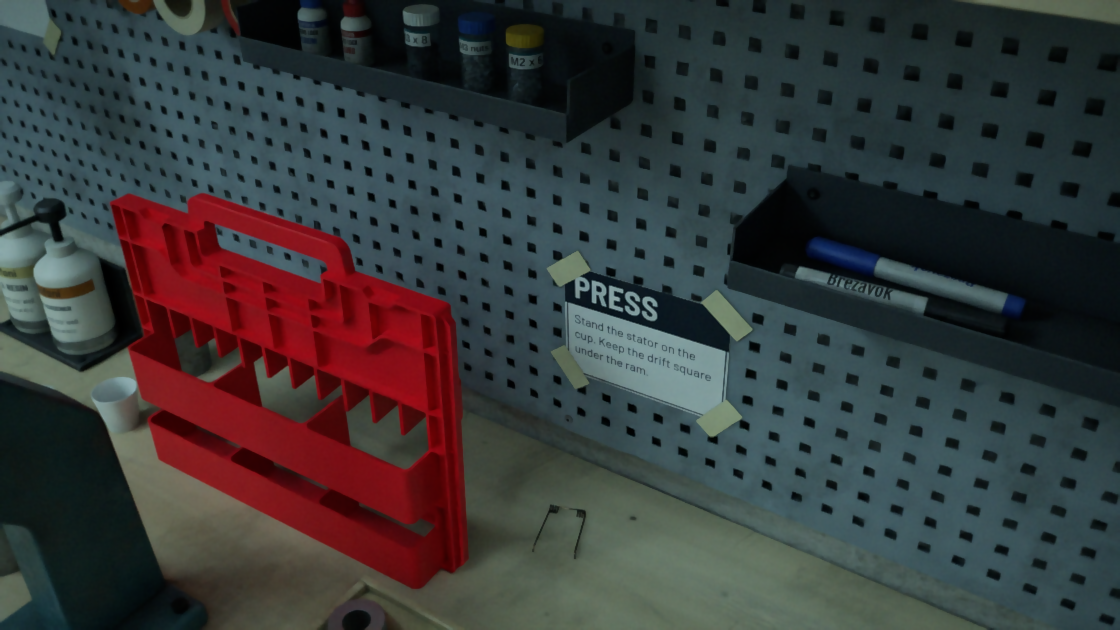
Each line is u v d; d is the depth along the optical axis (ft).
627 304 2.619
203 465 2.958
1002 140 1.921
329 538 2.767
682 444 2.743
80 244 4.253
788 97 2.118
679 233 2.430
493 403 3.242
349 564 2.734
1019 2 1.085
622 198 2.476
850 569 2.735
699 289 2.473
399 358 2.444
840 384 2.374
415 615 2.537
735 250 2.043
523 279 2.789
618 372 2.748
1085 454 2.213
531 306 2.820
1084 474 2.139
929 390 2.251
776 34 2.070
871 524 2.513
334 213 3.106
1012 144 1.914
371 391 2.529
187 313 2.810
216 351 3.593
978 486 2.398
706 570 2.718
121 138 3.560
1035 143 1.975
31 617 2.488
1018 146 1.910
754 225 2.100
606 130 2.410
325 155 3.141
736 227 2.009
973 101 1.917
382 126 2.945
